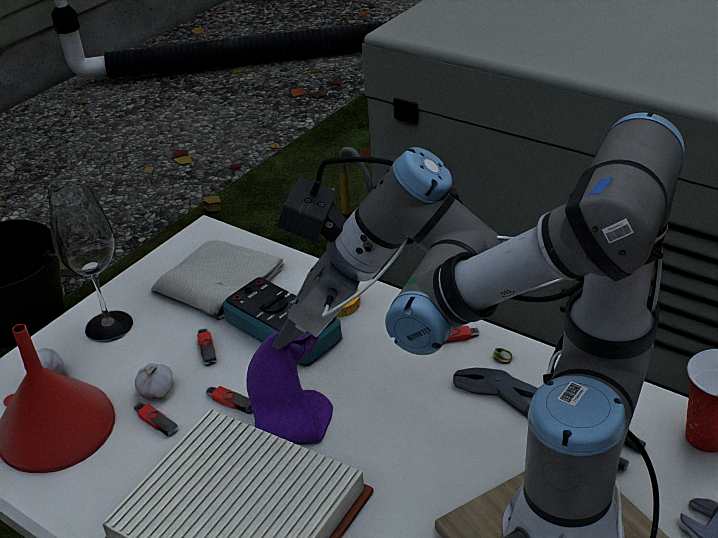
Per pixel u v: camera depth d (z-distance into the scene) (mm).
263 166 3176
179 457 1074
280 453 1070
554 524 900
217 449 1081
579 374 904
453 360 1240
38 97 3746
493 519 1007
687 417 1082
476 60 1855
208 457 1068
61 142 3411
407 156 935
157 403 1206
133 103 3642
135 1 4041
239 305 1299
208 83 3749
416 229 951
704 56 1805
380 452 1115
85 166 3251
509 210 2008
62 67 3828
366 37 1989
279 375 1130
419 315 852
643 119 824
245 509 1007
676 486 1046
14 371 1273
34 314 2427
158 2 4153
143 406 1192
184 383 1234
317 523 983
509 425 1138
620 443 852
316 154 3222
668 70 1762
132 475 1108
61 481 1106
